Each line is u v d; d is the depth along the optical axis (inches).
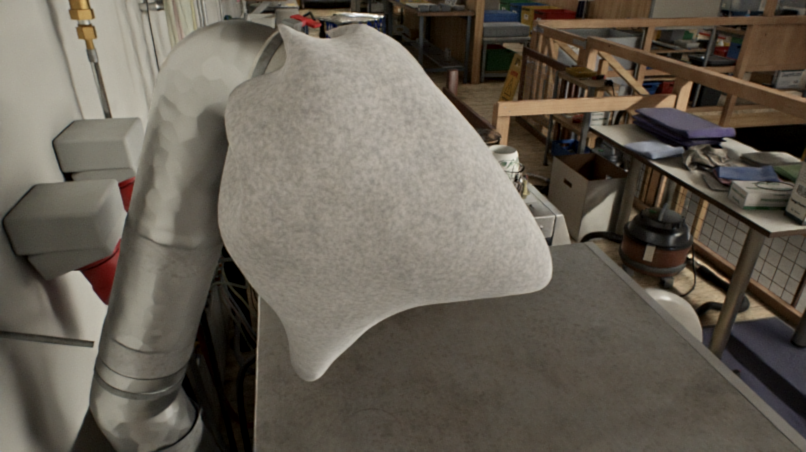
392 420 28.95
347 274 19.03
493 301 38.69
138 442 26.10
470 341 34.77
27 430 26.27
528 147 190.47
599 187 124.49
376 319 22.10
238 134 16.96
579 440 27.99
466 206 18.09
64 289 31.70
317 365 25.62
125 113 46.99
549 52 192.05
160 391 25.39
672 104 131.17
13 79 28.04
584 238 120.68
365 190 17.07
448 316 37.05
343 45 17.65
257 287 20.56
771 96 105.47
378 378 31.70
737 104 245.96
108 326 24.00
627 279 41.51
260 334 35.07
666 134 109.66
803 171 77.51
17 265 26.70
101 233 26.92
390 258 18.49
